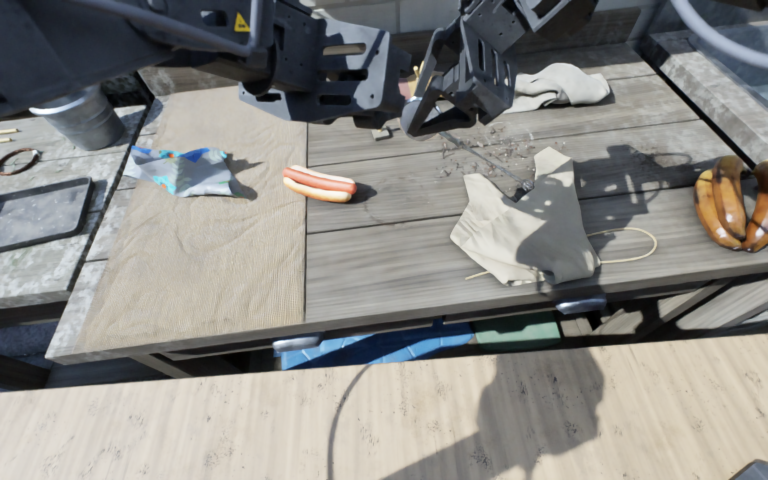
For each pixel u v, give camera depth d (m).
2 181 0.734
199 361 0.747
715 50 0.858
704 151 0.638
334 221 0.592
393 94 0.220
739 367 0.410
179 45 0.163
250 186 0.643
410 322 0.624
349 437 0.391
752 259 0.514
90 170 0.739
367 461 0.377
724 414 0.384
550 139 0.677
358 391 0.417
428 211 0.594
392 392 0.414
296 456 0.383
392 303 0.504
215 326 0.498
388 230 0.576
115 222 0.616
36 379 1.068
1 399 0.433
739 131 0.673
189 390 0.427
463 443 0.382
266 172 0.661
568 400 0.400
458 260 0.538
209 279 0.538
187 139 0.728
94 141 0.756
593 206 0.582
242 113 0.768
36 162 0.763
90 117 0.723
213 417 0.409
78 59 0.139
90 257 0.576
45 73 0.132
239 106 0.782
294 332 0.515
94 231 0.654
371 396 0.413
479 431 0.387
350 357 1.087
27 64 0.128
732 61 0.887
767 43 0.860
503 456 0.373
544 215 0.558
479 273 0.524
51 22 0.132
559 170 0.602
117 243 0.586
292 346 0.587
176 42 0.161
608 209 0.577
